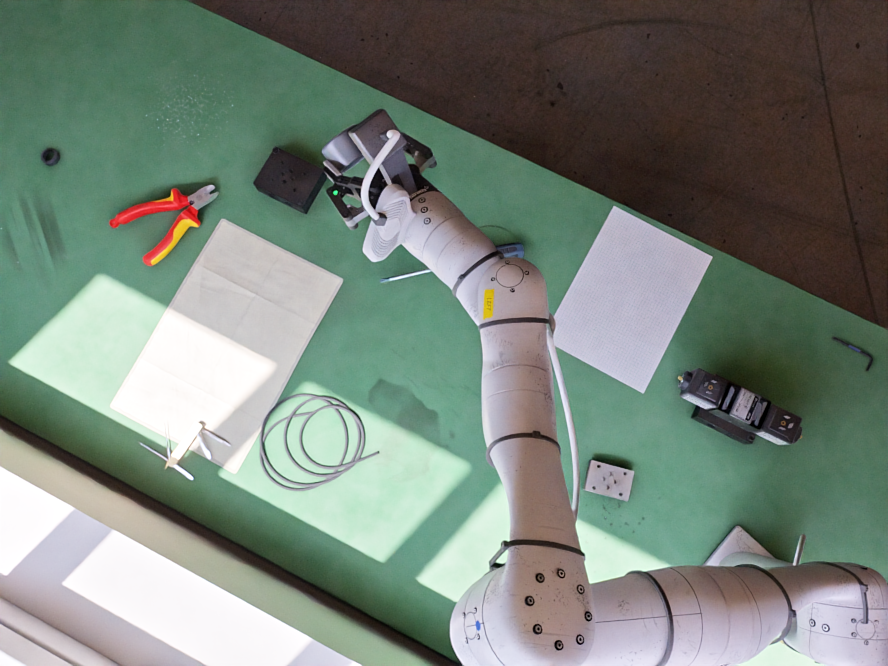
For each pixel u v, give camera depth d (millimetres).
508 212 1199
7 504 923
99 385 1143
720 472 1119
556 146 2134
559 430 1131
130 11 1269
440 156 1218
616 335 1160
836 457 1124
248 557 1123
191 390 1141
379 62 2185
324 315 1165
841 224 2090
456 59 2187
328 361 1151
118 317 1164
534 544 582
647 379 1146
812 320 1166
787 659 1068
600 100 2162
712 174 2118
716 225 2088
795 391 1144
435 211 811
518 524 593
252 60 1251
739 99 2164
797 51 2195
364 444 1126
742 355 1154
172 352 1152
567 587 574
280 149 1185
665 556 1095
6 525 918
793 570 753
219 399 1138
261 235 1191
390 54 2190
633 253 1186
